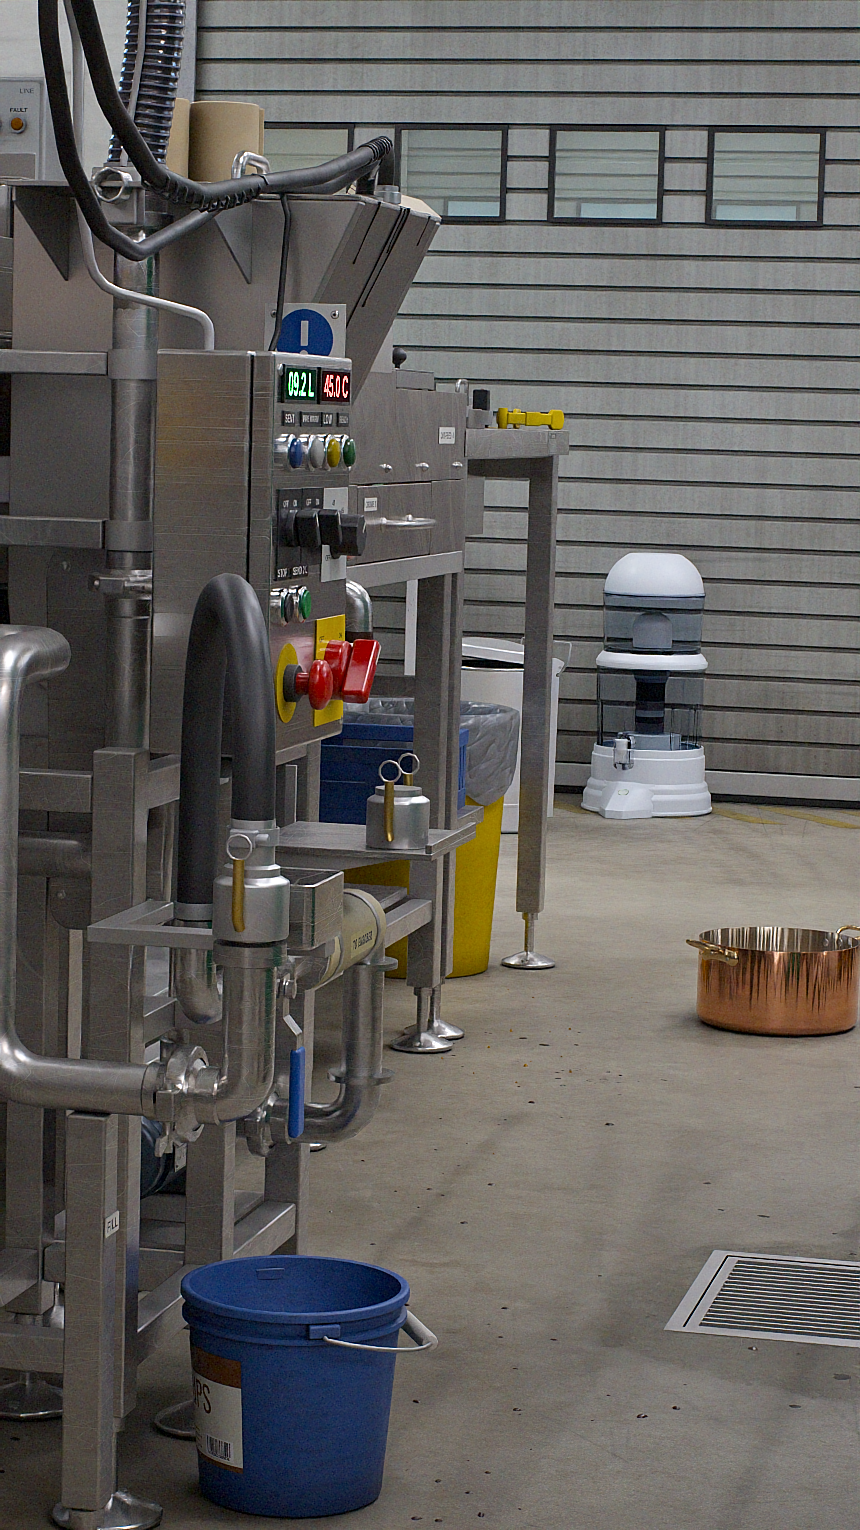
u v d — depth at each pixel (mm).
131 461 2714
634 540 7811
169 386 2521
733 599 7769
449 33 7799
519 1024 4878
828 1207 3782
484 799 5225
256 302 2767
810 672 7743
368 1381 2667
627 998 5124
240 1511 2670
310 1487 2656
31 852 2767
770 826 7388
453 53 7801
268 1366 2637
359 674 2678
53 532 2742
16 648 2377
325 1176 3868
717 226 7704
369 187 2956
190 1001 2512
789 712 7773
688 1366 3126
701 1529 2663
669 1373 3101
